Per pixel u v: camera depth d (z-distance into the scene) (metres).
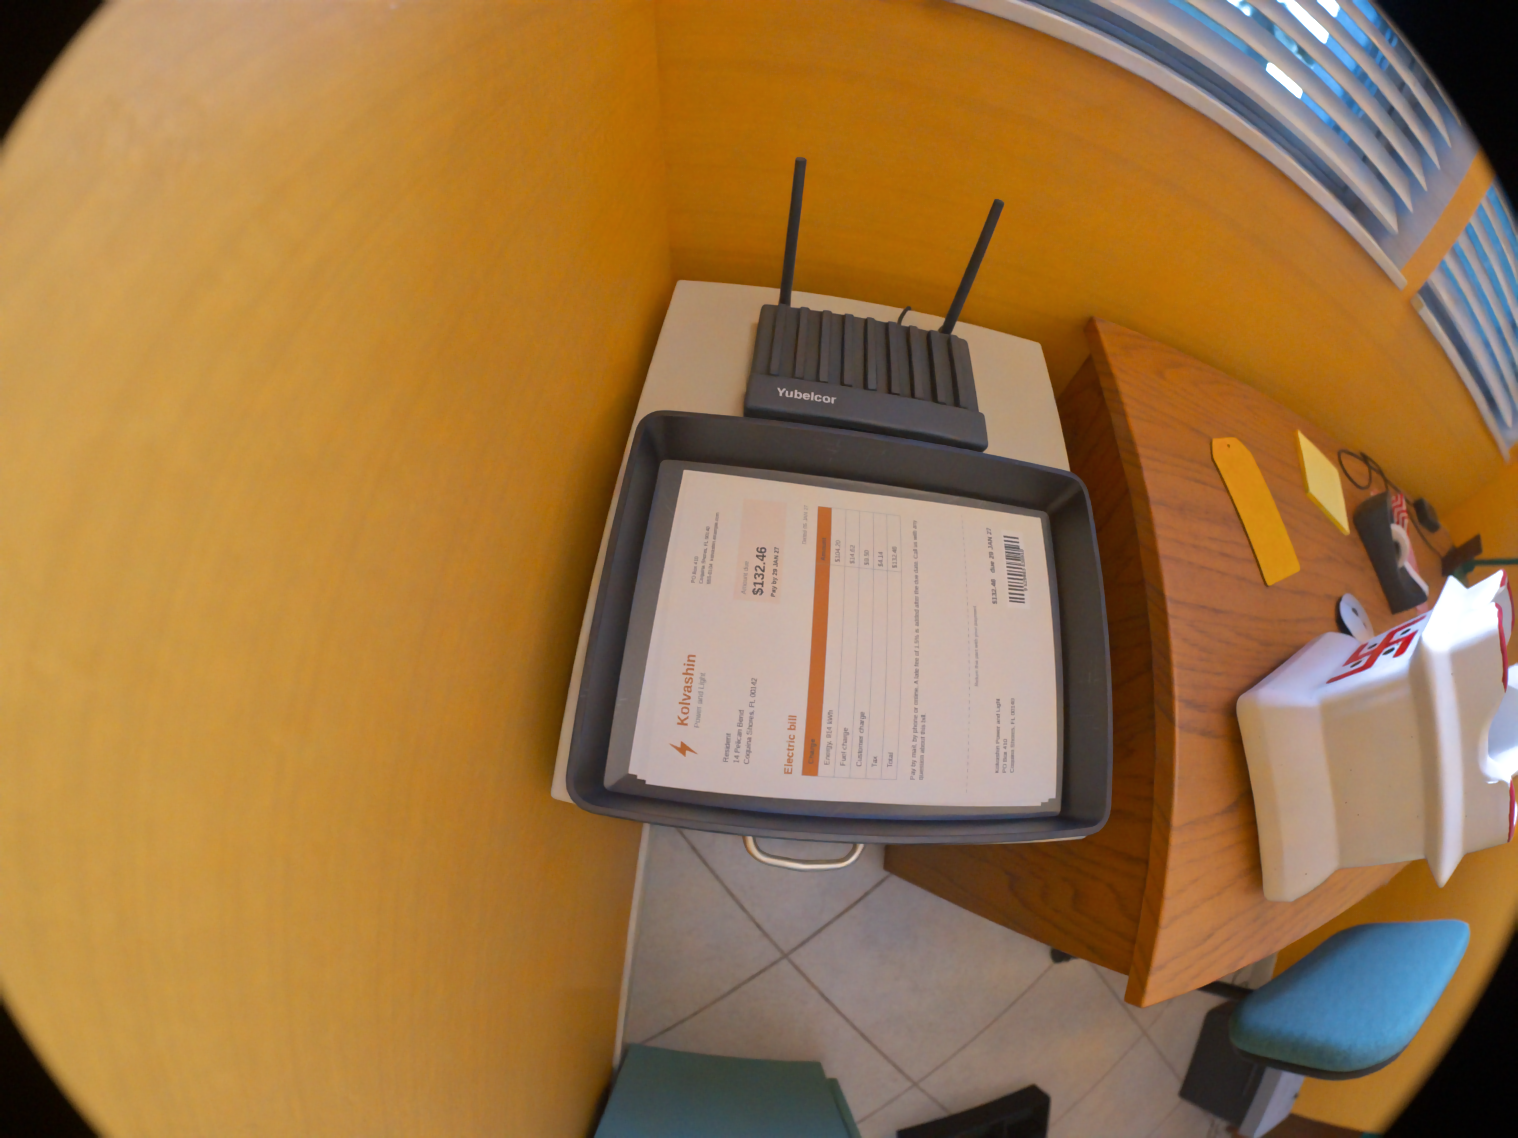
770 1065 0.732
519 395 0.254
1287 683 0.239
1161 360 0.410
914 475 0.391
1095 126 0.275
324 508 0.130
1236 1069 0.463
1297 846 0.195
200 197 0.052
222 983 0.065
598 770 0.316
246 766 0.098
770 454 0.392
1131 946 0.261
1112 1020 0.737
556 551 0.346
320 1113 0.076
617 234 0.341
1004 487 0.386
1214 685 0.292
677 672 0.347
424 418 0.176
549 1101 0.334
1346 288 0.259
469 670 0.240
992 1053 0.739
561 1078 0.381
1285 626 0.309
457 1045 0.194
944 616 0.365
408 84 0.099
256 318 0.085
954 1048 0.752
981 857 0.555
